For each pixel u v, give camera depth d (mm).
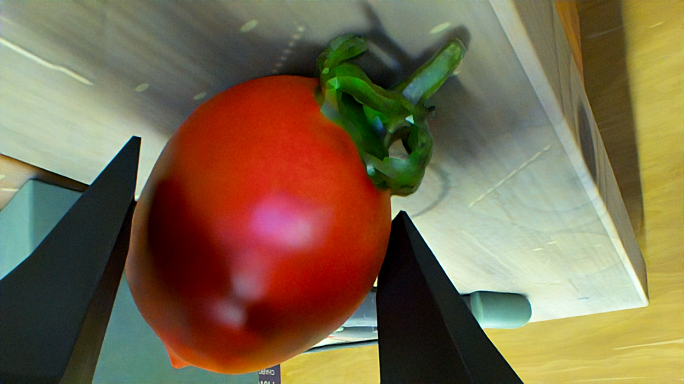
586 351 512
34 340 67
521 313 358
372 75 122
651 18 488
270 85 101
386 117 107
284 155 96
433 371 110
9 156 154
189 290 103
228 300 102
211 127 99
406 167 102
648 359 483
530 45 117
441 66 104
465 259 274
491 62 119
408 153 125
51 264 75
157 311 110
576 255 277
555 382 528
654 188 483
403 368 120
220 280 101
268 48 111
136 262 109
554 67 139
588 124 190
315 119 100
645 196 487
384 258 122
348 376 670
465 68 121
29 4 96
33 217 157
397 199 193
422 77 105
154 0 97
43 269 74
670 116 478
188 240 99
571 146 161
